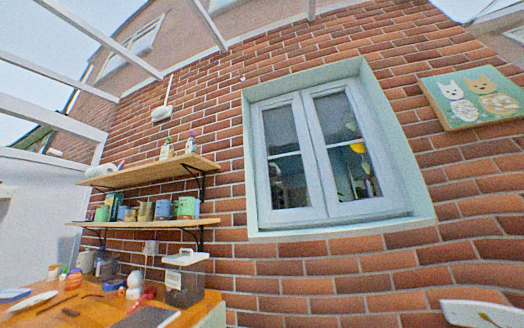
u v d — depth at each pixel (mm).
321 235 628
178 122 1158
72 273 664
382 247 538
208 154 957
